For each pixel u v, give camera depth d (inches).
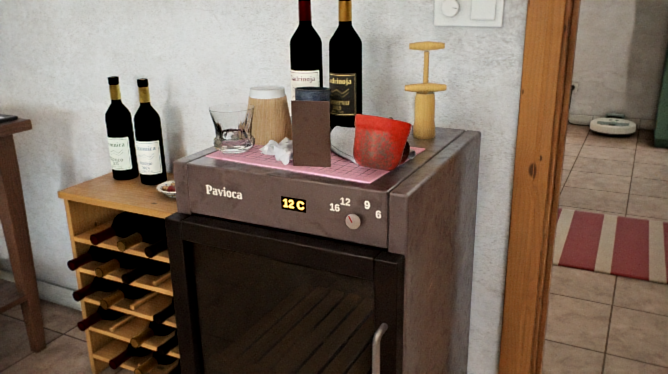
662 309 88.32
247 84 66.19
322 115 42.38
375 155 40.18
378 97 59.62
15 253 76.14
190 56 68.60
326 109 42.18
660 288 94.19
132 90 74.06
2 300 76.65
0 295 77.90
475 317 61.76
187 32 67.83
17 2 78.63
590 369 75.19
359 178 40.95
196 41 67.62
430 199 42.30
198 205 46.21
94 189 68.77
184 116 71.53
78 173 82.89
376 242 39.96
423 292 43.67
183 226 45.47
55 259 90.74
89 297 72.30
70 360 79.07
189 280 47.37
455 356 55.50
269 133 49.49
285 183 41.93
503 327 59.88
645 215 122.62
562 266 101.80
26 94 83.01
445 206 46.01
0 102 85.97
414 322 42.62
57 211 87.28
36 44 79.30
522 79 52.32
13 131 71.30
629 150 167.89
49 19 76.93
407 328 41.33
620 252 106.20
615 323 84.96
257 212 43.79
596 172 149.82
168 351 65.74
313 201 41.30
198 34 67.23
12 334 85.29
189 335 48.65
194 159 46.64
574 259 103.63
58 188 85.71
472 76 54.88
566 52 51.36
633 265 101.22
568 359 77.19
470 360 63.48
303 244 40.96
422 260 42.45
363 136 40.49
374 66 58.88
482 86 54.73
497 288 59.74
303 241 41.41
